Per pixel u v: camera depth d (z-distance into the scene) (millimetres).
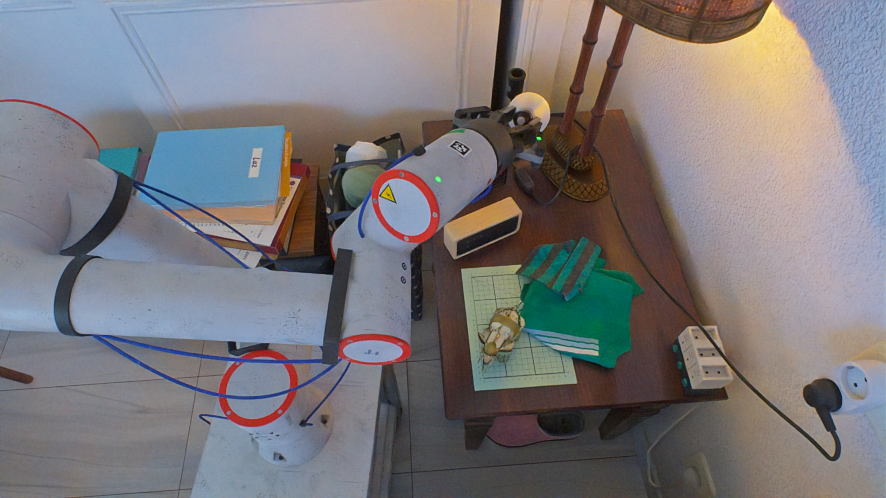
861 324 655
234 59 1333
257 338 537
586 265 1007
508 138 637
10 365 1556
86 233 603
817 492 751
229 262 776
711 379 833
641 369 922
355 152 1374
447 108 1518
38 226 535
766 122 806
